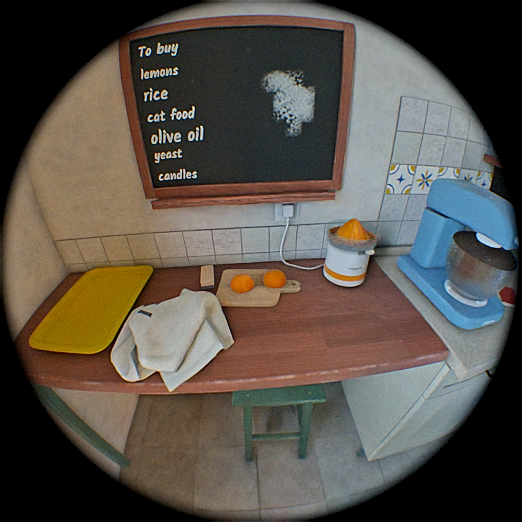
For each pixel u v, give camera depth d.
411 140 0.655
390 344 0.519
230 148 0.637
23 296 0.591
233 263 0.847
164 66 0.515
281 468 0.969
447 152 0.677
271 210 0.755
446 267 0.590
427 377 0.566
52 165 0.616
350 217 0.789
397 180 0.721
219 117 0.593
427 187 0.739
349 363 0.484
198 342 0.522
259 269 0.778
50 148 0.588
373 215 0.791
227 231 0.775
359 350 0.511
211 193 0.690
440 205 0.615
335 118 0.612
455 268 0.541
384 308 0.623
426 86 0.575
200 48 0.502
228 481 0.923
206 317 0.597
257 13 0.473
